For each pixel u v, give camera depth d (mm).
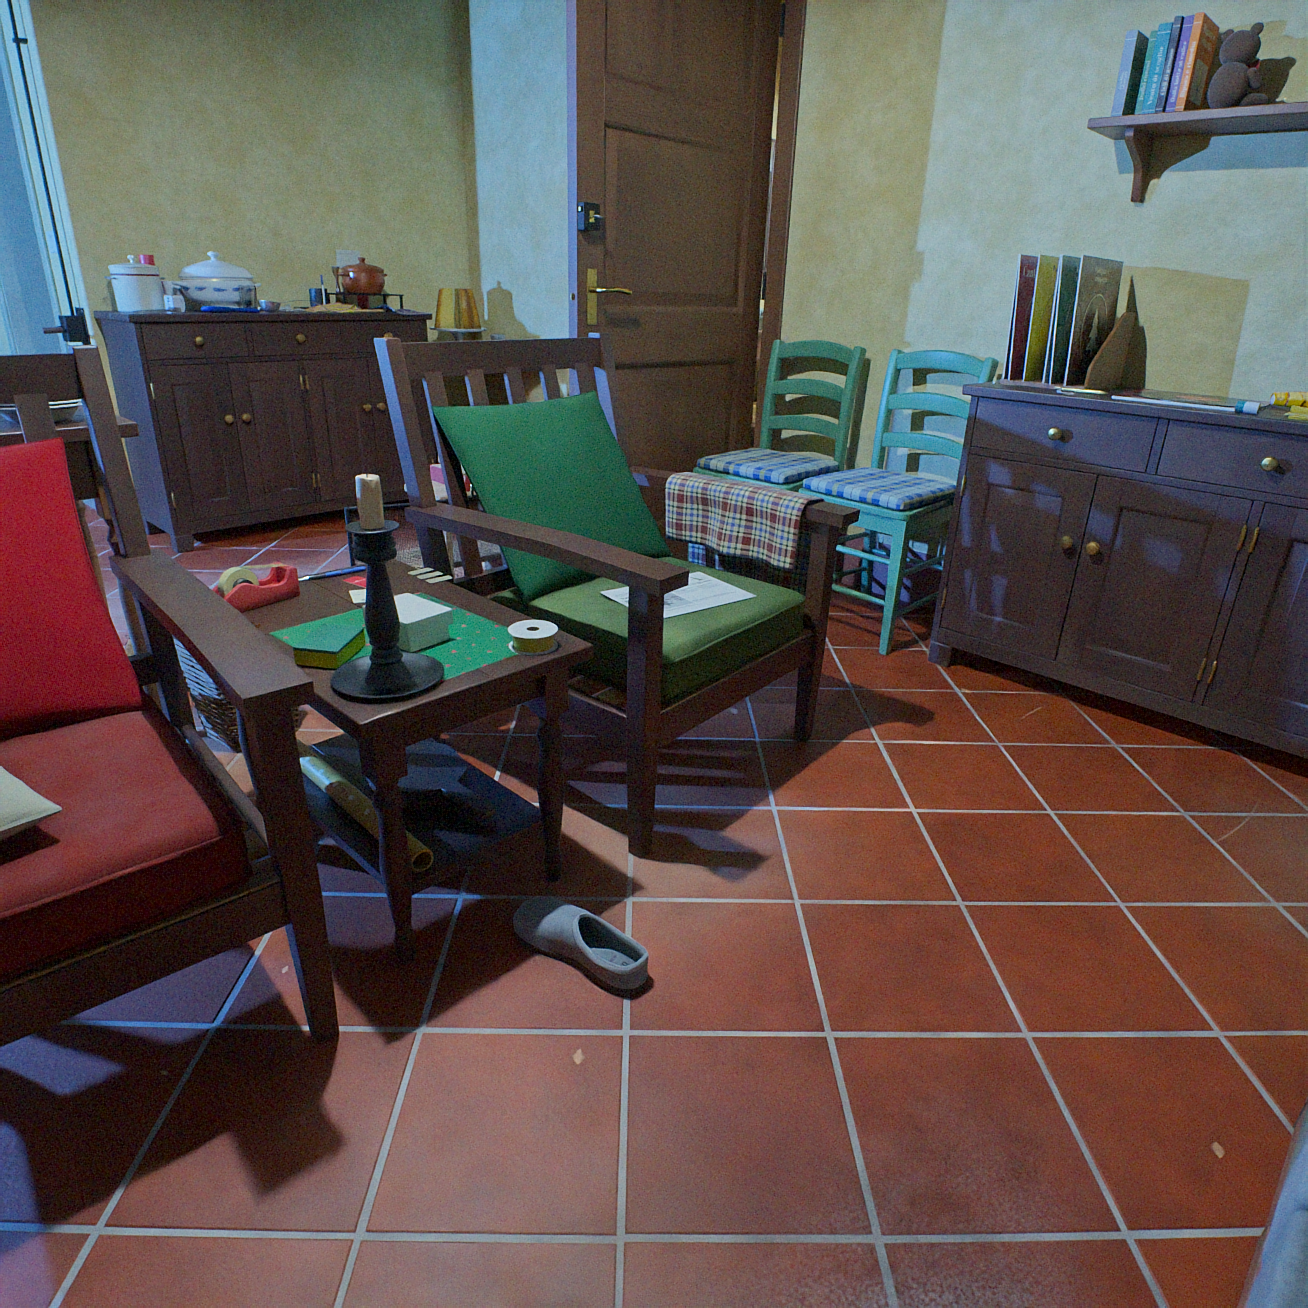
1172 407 1963
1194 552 2033
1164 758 2101
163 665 1452
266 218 3623
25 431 1310
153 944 1019
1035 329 2253
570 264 2533
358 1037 1247
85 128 3086
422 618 1350
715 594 1874
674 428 3054
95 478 1534
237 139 3453
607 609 1762
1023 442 2239
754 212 3029
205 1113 1121
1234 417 1881
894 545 2518
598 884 1590
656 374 2912
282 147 3582
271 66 3458
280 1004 1298
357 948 1415
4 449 1279
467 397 4602
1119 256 2358
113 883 971
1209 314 2248
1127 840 1772
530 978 1368
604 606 1784
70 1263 937
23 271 4186
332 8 3552
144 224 3313
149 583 1282
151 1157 1060
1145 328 2362
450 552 2194
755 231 3063
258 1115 1122
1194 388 2319
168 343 3138
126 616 1655
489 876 1601
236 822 1074
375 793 1256
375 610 1196
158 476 3296
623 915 1514
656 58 2513
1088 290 2173
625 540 2007
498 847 1473
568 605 1785
